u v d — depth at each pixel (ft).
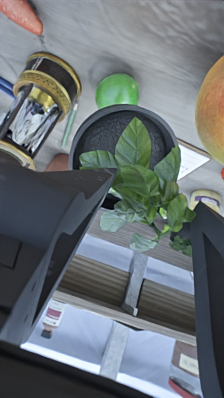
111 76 0.895
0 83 1.208
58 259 0.254
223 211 1.829
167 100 1.014
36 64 0.957
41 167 2.207
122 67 0.933
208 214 0.334
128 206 0.313
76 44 0.899
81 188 0.220
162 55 0.830
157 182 0.324
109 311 1.809
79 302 1.795
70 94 1.034
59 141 1.646
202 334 0.262
